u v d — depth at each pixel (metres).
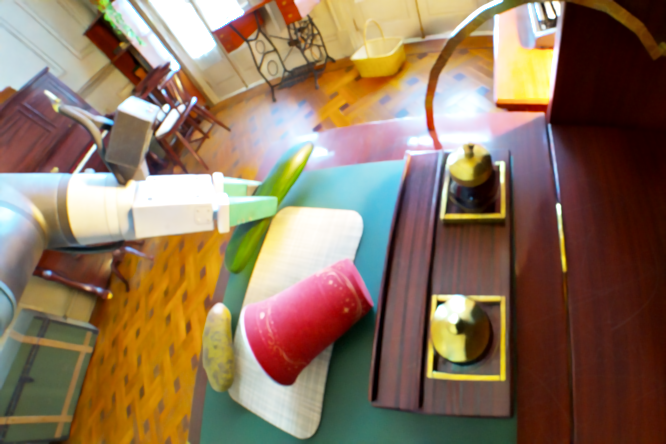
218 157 1.519
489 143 0.326
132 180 0.120
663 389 0.203
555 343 0.228
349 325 0.212
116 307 0.967
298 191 0.311
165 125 1.088
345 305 0.201
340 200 0.300
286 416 0.195
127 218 0.116
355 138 0.345
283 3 1.070
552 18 0.536
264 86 1.894
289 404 0.200
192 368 0.850
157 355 0.854
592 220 0.277
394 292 0.231
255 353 0.154
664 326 0.227
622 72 0.263
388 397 0.194
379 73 1.654
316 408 0.201
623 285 0.246
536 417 0.202
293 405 0.200
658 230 0.269
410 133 0.341
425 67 1.682
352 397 0.209
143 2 0.867
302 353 0.181
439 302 0.224
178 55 1.354
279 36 1.601
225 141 1.598
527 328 0.234
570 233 0.272
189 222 0.173
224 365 0.189
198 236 1.201
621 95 0.291
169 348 0.881
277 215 0.294
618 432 0.191
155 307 0.984
